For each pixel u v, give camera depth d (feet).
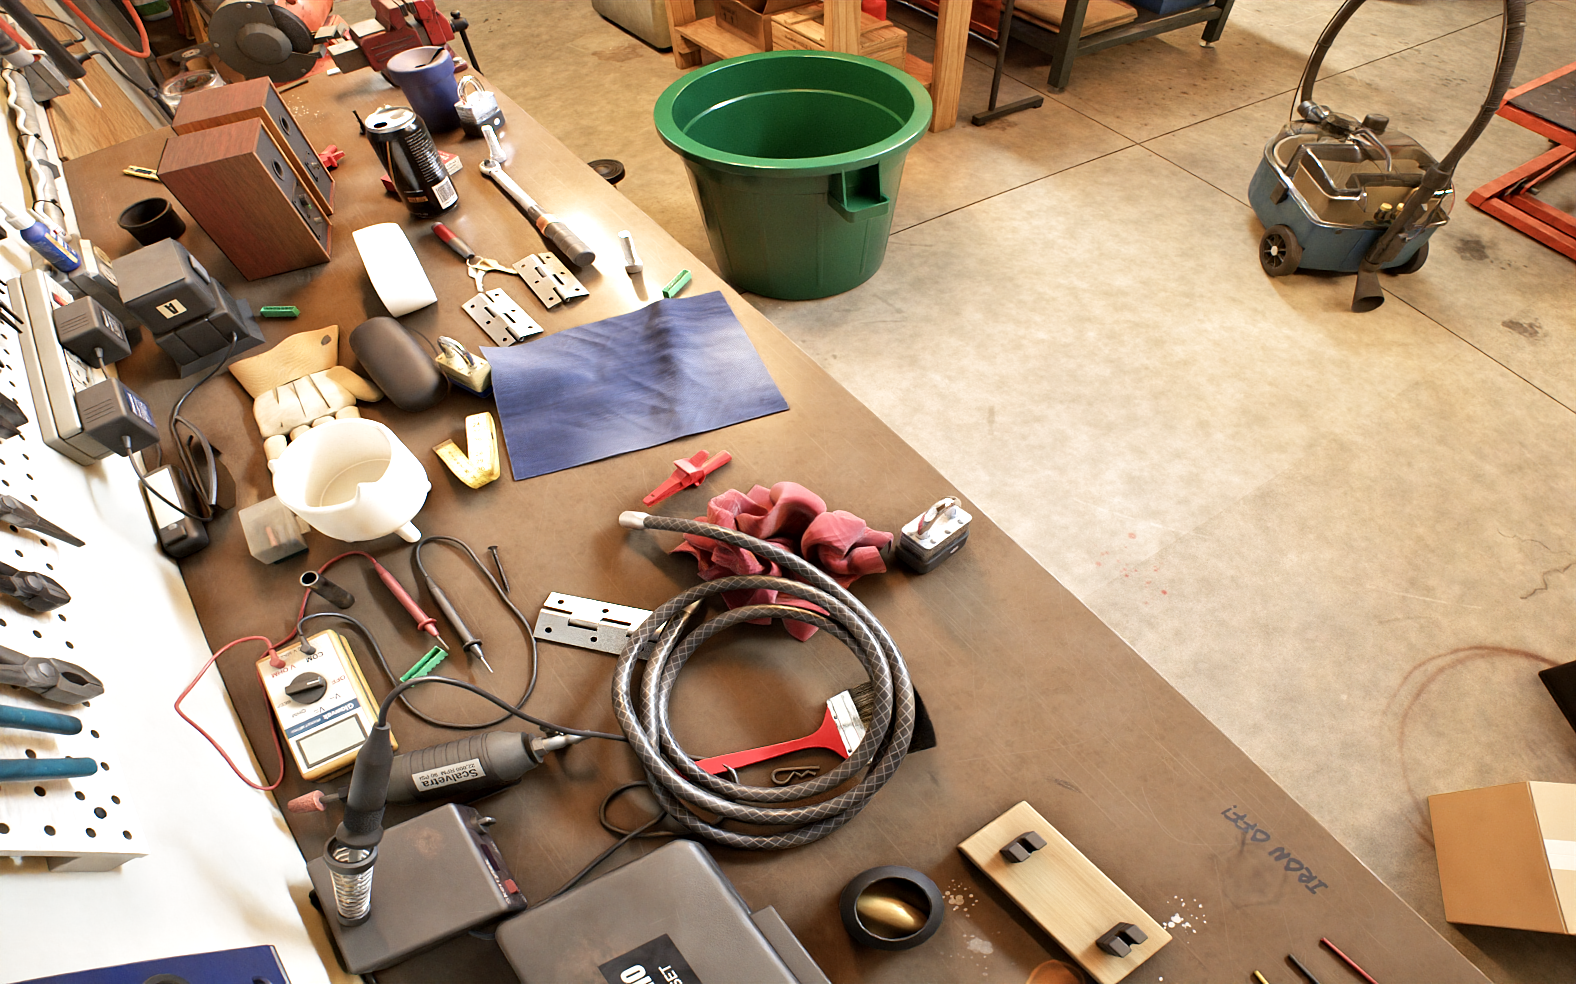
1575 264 7.384
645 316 2.886
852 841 1.914
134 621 1.933
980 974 1.727
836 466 2.530
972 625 2.229
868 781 1.880
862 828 1.932
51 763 1.148
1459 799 4.350
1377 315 6.977
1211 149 8.422
